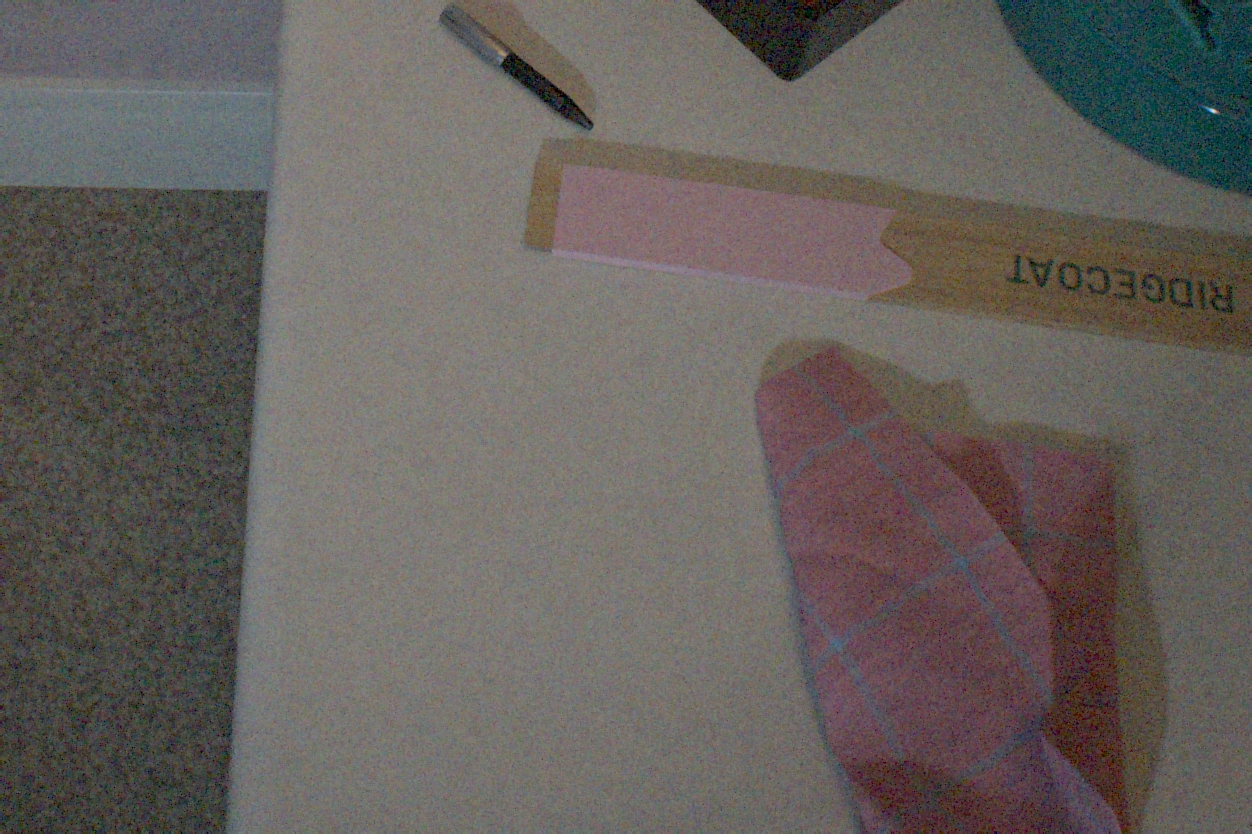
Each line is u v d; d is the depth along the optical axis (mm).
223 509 1242
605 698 454
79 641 1194
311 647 461
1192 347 503
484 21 563
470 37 553
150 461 1260
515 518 479
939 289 510
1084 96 536
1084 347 504
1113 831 403
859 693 443
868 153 538
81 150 1332
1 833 1131
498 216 527
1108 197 530
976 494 480
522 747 448
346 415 494
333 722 451
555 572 471
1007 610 459
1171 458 487
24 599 1209
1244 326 503
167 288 1331
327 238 523
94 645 1193
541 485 484
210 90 1274
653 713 452
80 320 1317
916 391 498
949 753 442
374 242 523
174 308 1322
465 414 495
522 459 488
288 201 530
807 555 461
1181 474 485
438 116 545
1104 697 451
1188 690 455
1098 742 445
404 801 441
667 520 479
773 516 479
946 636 453
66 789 1145
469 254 520
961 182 532
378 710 453
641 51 557
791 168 535
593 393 498
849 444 480
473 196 530
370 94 549
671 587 469
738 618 465
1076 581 462
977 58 555
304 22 564
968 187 531
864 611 451
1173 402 496
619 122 544
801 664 459
